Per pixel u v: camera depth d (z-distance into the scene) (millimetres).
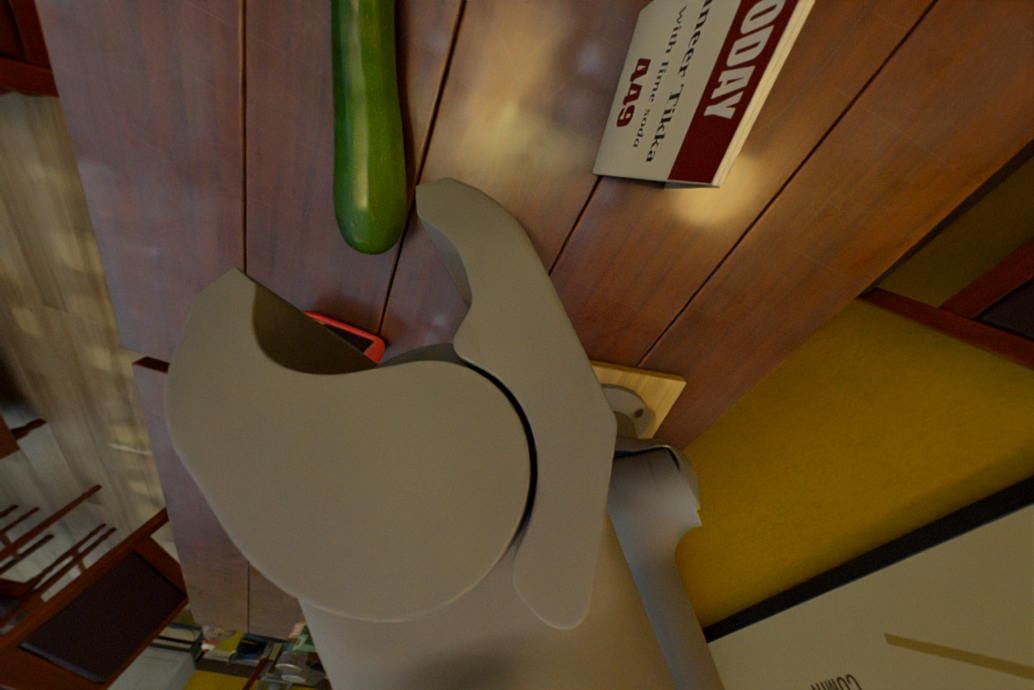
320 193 267
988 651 429
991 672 421
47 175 976
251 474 55
